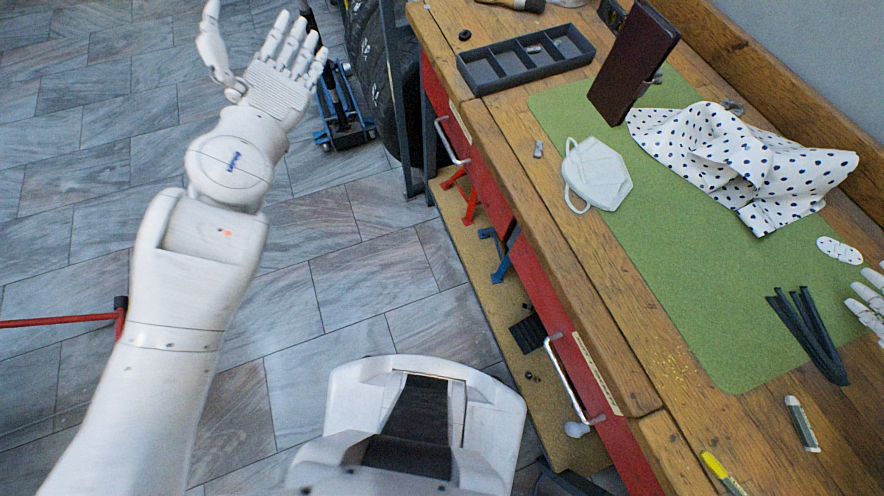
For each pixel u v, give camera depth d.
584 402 0.568
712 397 0.409
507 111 0.609
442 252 1.419
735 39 0.603
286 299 1.332
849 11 0.480
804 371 0.422
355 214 1.497
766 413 0.402
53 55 1.946
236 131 0.333
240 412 1.163
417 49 0.981
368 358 0.886
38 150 1.650
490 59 0.647
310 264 1.396
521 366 1.023
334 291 1.346
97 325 1.289
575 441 0.939
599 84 0.579
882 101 0.478
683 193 0.530
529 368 1.021
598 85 0.582
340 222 1.479
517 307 1.100
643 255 0.485
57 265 1.394
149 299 0.279
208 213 0.312
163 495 0.271
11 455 1.109
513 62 0.660
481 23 0.716
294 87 0.423
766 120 0.600
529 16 0.727
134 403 0.261
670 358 0.428
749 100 0.613
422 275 1.375
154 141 1.674
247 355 1.243
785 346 0.431
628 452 0.479
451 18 0.724
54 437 1.131
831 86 0.522
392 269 1.386
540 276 0.571
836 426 0.396
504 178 0.547
